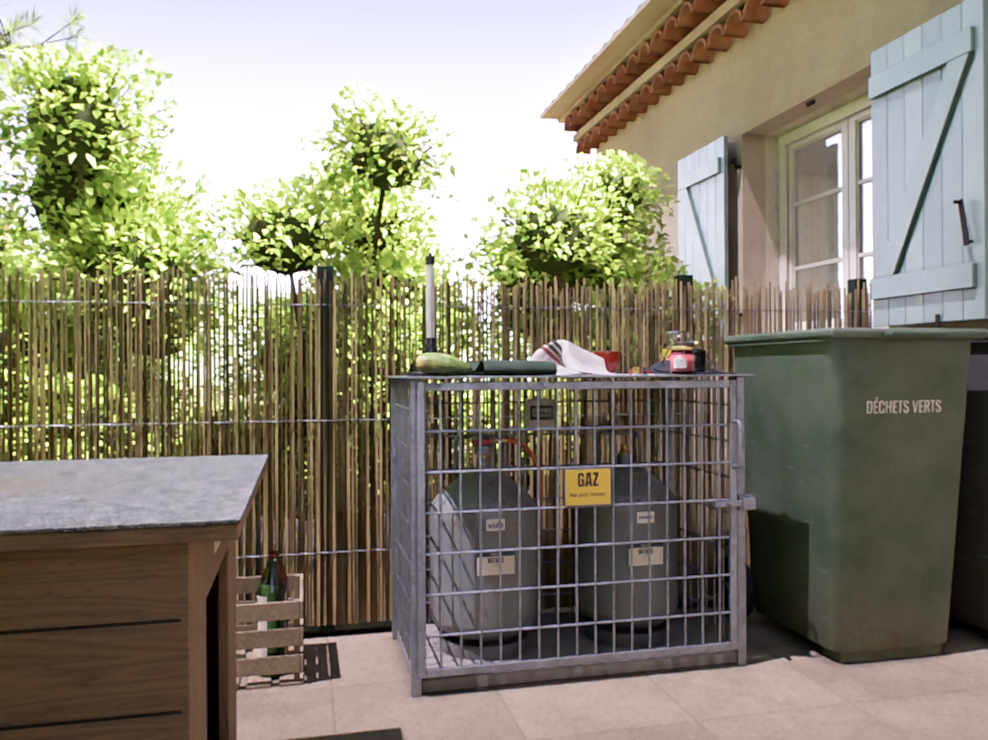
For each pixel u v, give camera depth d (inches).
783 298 185.41
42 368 90.50
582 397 104.68
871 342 84.82
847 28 149.13
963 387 87.72
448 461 100.95
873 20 142.33
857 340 83.80
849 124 163.99
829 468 85.34
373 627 99.56
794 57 165.24
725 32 181.33
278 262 108.19
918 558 87.47
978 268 115.51
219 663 58.05
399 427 92.02
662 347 107.41
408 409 82.92
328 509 98.08
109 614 37.87
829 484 85.47
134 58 109.57
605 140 266.73
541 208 117.14
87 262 110.54
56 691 37.35
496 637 84.66
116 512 39.66
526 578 85.82
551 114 274.54
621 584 87.54
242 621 80.45
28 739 37.08
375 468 98.91
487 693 79.28
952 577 97.46
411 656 78.49
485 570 83.49
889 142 132.92
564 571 104.15
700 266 194.86
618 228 138.28
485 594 83.61
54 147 104.56
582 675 82.86
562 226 116.71
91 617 37.70
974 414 92.81
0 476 53.67
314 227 111.36
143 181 113.94
